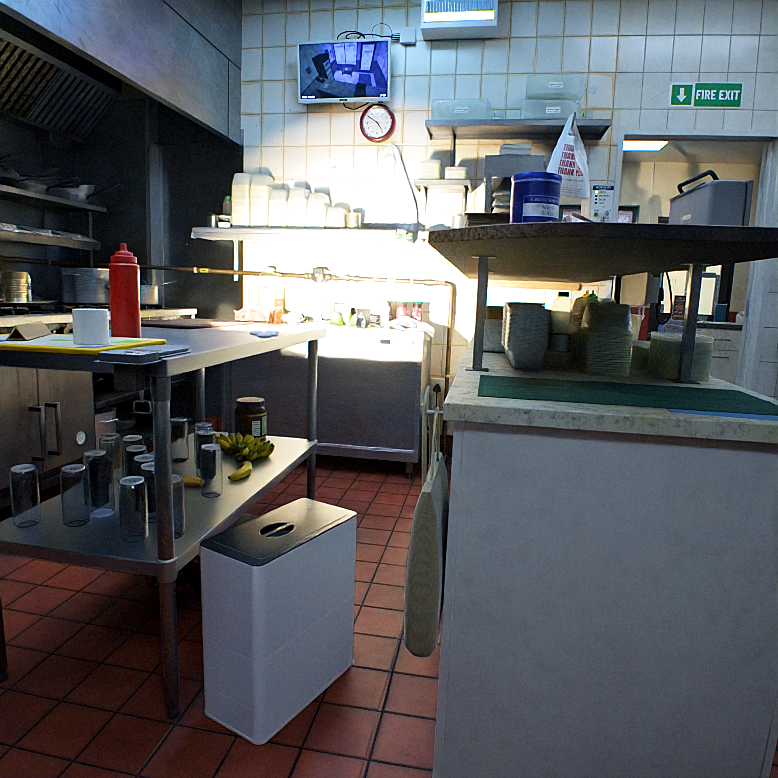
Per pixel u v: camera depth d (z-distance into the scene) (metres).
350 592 1.569
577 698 1.106
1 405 2.233
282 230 3.389
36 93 3.170
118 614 1.825
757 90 3.114
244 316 3.500
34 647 1.630
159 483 1.284
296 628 1.377
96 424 2.983
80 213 3.835
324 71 3.406
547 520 1.063
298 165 3.635
